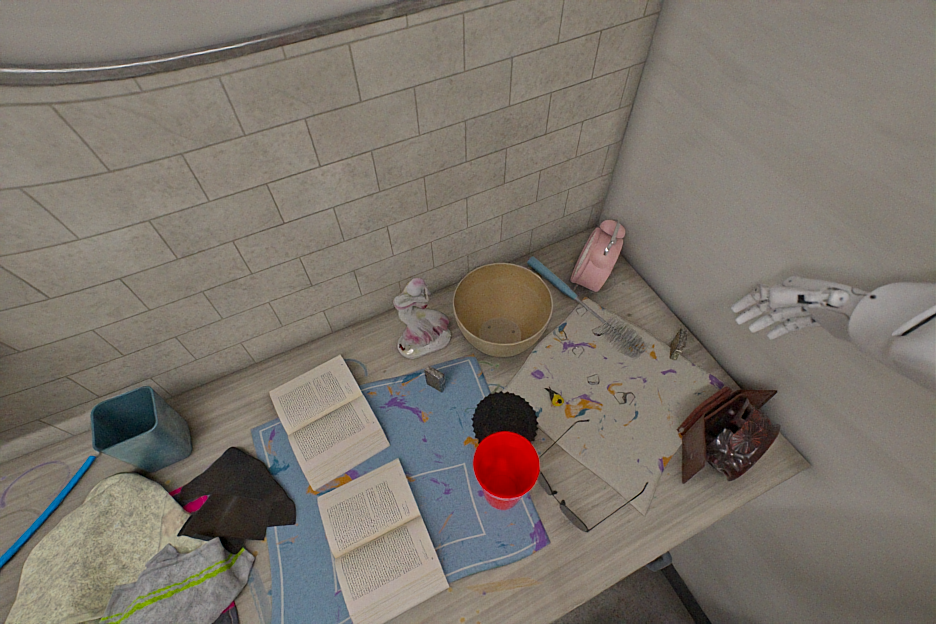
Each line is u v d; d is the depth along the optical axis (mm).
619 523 807
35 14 496
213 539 755
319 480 842
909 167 584
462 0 630
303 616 741
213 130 609
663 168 906
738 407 830
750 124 719
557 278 997
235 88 585
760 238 776
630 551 785
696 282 942
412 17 617
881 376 696
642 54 834
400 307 858
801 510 930
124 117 560
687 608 1526
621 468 854
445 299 1055
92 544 761
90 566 748
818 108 634
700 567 1359
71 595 726
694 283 948
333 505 808
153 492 817
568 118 865
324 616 741
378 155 743
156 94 556
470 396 929
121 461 874
